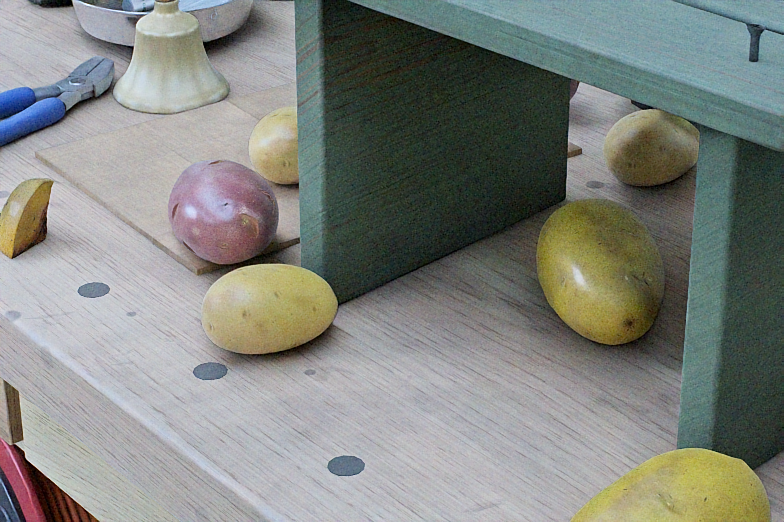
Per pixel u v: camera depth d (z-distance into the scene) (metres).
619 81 0.909
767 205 0.928
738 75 0.884
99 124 1.391
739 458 0.987
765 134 0.859
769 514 0.894
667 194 1.289
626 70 0.904
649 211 1.267
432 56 1.142
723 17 0.948
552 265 1.109
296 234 1.230
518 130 1.221
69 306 1.158
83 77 1.432
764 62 0.897
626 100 1.426
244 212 1.156
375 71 1.112
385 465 1.009
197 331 1.131
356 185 1.132
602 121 1.393
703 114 0.880
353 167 1.125
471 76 1.173
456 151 1.185
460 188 1.199
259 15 1.581
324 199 1.118
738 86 0.872
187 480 1.028
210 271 1.196
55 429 1.279
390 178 1.151
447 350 1.112
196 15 1.478
